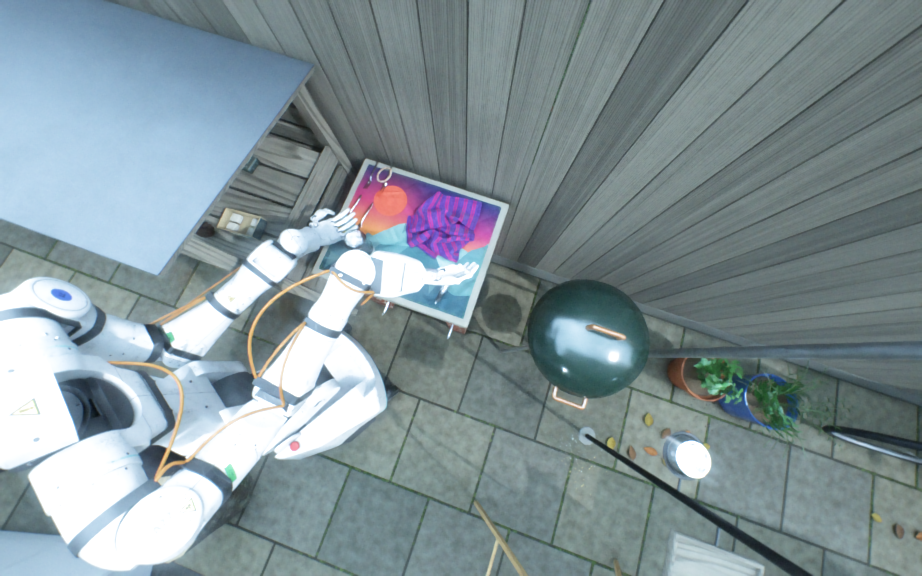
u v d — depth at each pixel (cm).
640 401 188.5
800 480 179.9
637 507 176.1
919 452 183.7
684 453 107.7
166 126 79.1
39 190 71.4
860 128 58.3
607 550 171.5
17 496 174.5
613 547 171.8
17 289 56.3
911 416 188.1
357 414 150.1
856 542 173.4
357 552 170.2
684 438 107.4
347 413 150.1
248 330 195.6
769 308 137.6
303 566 168.5
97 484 47.1
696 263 122.7
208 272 203.5
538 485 178.1
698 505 95.9
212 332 83.3
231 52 88.7
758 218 88.8
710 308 158.8
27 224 68.6
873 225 77.8
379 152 124.5
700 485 178.9
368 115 104.5
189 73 85.3
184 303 198.9
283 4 75.2
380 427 184.1
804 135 63.0
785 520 175.4
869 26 45.4
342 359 163.2
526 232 147.8
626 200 101.0
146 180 73.7
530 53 66.2
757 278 118.0
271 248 87.2
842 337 140.0
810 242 90.8
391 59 79.8
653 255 128.2
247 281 84.8
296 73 87.3
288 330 195.8
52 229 68.5
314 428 148.6
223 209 113.3
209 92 83.4
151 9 92.0
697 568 85.9
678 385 183.4
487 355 193.6
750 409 171.8
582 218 120.0
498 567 169.4
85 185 72.4
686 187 86.9
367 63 83.6
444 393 188.4
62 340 55.5
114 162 74.8
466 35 67.2
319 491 176.5
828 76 52.6
